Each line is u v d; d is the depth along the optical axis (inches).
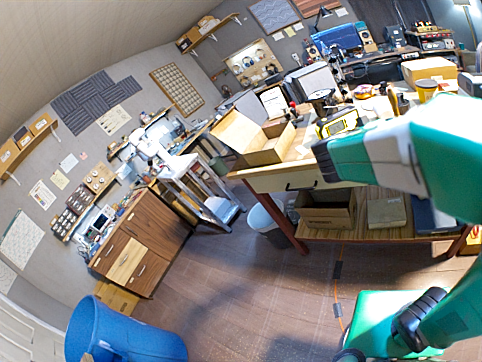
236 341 37.84
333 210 31.84
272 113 40.23
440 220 22.55
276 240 50.69
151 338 34.89
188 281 63.84
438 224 22.46
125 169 83.95
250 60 103.20
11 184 39.92
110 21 38.55
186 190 59.66
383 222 28.87
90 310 36.24
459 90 10.05
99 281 64.42
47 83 40.29
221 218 72.52
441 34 28.41
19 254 38.77
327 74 60.59
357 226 34.55
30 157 47.58
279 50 93.99
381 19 49.97
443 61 13.58
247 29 88.82
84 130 67.89
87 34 35.88
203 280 60.80
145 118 85.03
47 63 31.08
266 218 57.20
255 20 82.11
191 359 37.34
